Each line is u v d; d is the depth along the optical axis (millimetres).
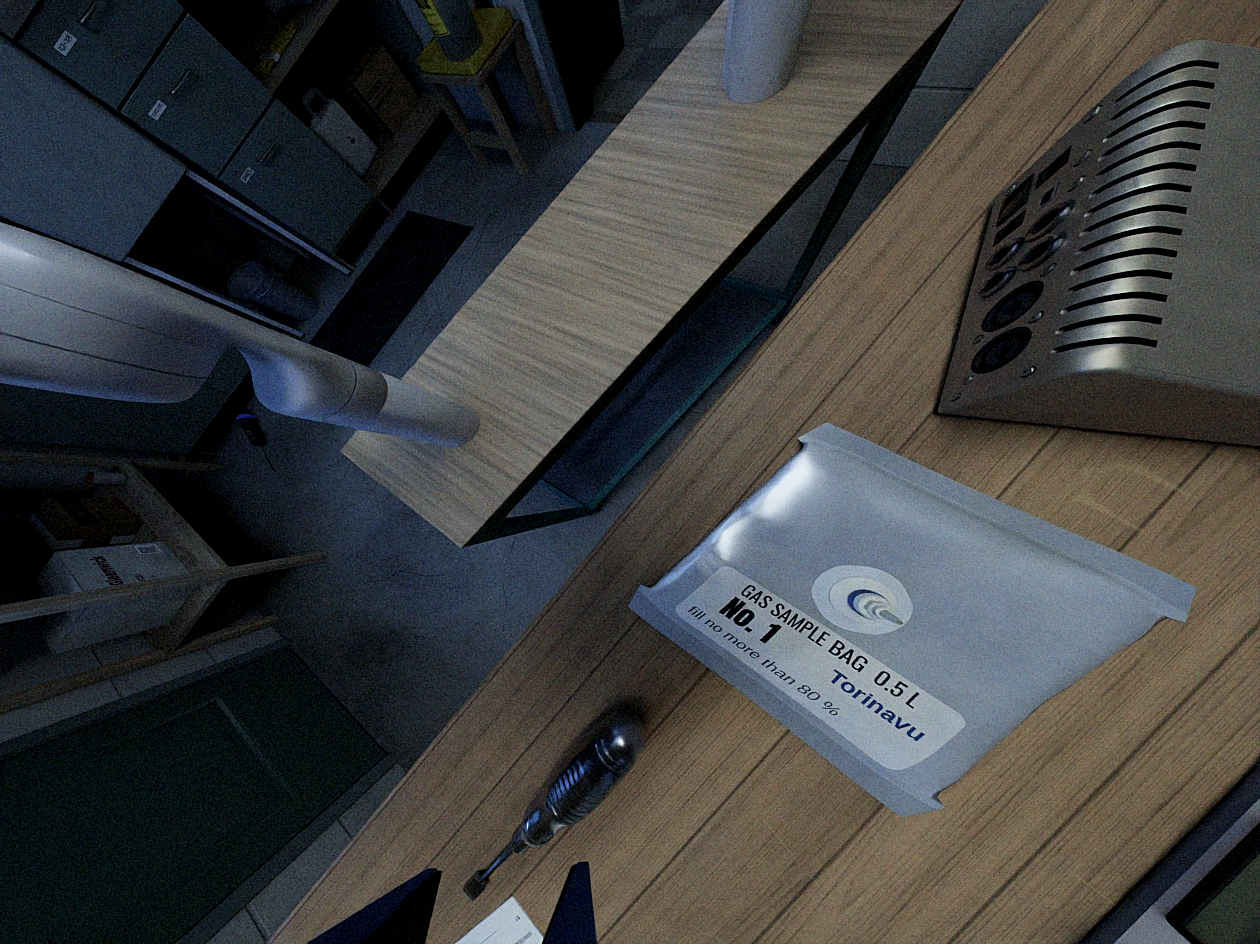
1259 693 111
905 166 999
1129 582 119
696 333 1099
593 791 134
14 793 748
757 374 174
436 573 1219
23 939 607
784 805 141
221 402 1562
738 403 174
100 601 843
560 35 1119
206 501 1656
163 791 845
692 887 145
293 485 1504
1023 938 116
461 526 420
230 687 1122
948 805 127
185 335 181
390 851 185
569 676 174
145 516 1244
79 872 692
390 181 1561
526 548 1137
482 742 181
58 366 152
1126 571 120
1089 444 133
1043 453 137
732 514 160
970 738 121
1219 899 98
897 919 126
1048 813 120
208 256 1551
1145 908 107
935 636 132
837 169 1061
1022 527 130
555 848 162
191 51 973
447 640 1161
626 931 149
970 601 128
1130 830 114
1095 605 117
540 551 1121
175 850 770
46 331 146
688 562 159
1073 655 117
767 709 144
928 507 136
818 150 374
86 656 1026
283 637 1370
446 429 387
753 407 171
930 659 130
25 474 1273
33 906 639
